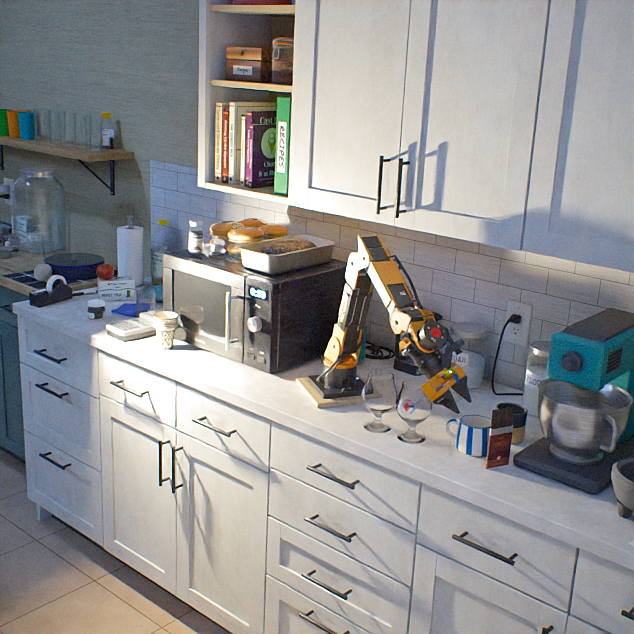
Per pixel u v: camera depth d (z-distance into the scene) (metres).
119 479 2.932
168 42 3.270
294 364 2.609
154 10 3.288
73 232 3.931
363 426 2.237
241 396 2.398
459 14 2.086
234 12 2.701
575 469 1.981
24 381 3.219
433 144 2.204
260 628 2.565
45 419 3.185
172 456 2.623
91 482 3.056
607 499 1.921
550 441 2.016
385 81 2.264
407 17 2.174
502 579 1.951
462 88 2.119
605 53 1.874
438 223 2.230
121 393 2.813
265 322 2.502
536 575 1.889
